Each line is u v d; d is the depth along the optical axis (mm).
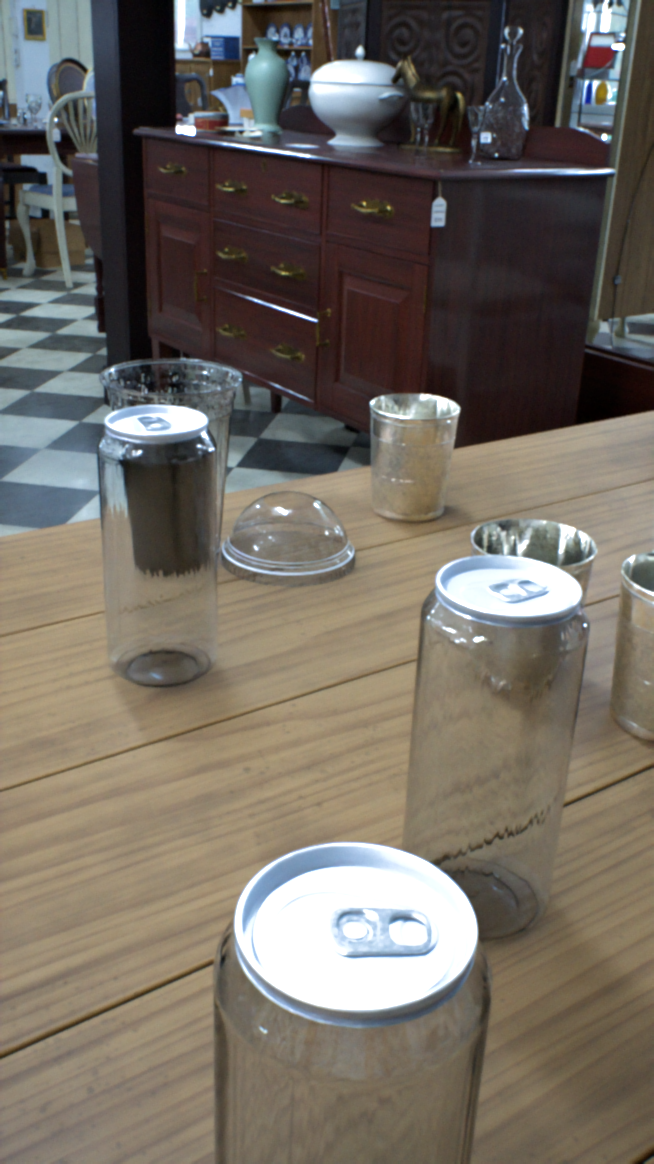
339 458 3461
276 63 3276
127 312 3620
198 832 533
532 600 428
